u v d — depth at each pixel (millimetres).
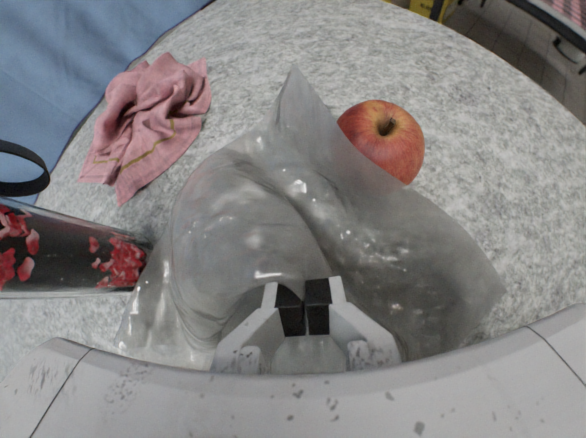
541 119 165
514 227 150
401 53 213
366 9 243
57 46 183
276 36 250
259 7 281
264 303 76
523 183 156
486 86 186
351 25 236
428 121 187
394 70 207
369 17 237
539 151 158
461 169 171
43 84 199
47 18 144
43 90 205
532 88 175
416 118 190
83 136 282
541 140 160
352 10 246
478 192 164
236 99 229
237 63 246
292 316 76
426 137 184
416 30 220
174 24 309
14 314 232
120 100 212
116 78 231
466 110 183
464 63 197
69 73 222
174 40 298
